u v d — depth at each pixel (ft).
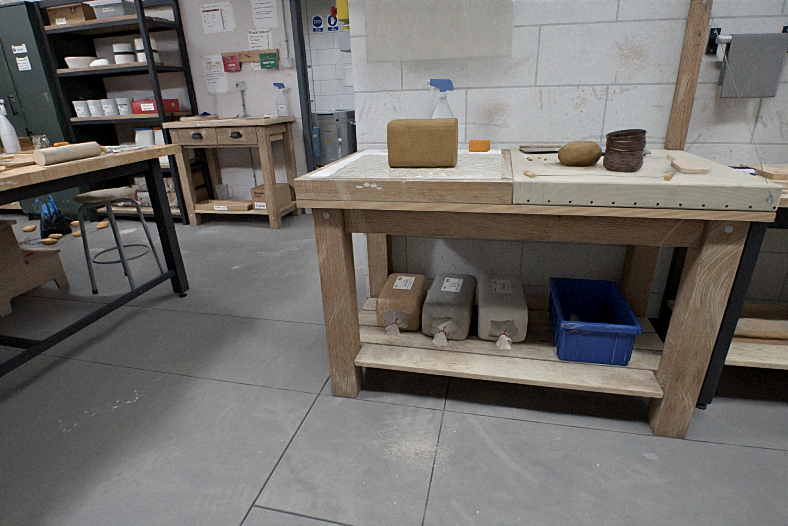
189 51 11.491
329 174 3.991
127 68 10.533
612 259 5.606
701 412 4.450
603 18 4.616
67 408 4.844
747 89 4.357
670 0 4.413
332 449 4.187
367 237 5.893
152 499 3.693
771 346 4.395
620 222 3.562
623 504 3.500
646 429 4.267
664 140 4.935
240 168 12.506
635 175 3.502
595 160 3.908
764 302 5.363
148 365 5.617
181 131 10.777
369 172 3.962
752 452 3.922
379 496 3.673
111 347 6.058
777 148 4.695
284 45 10.869
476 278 6.153
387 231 4.078
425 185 3.640
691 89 4.539
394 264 6.367
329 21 18.553
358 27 5.223
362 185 3.768
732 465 3.799
